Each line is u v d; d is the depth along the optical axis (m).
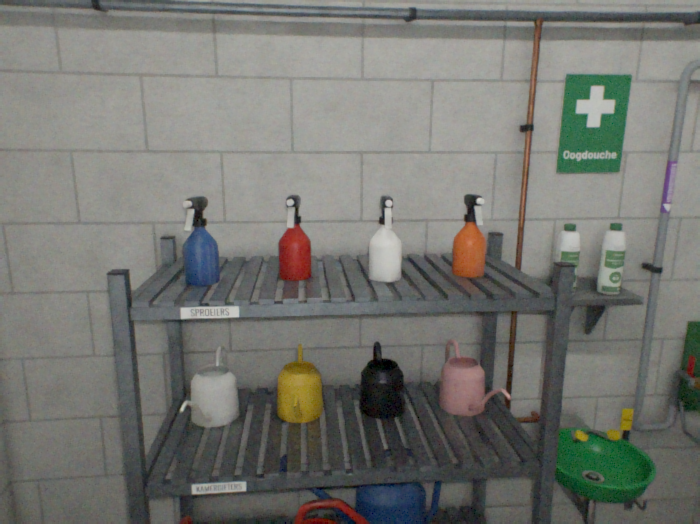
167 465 1.244
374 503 1.562
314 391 1.432
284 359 1.634
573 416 1.754
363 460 1.263
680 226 1.655
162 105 1.438
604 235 1.578
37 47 1.381
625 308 1.701
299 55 1.441
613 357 1.737
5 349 1.548
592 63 1.519
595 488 1.419
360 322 1.630
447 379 1.480
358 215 1.555
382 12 1.382
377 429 1.400
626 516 1.881
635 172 1.603
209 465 1.244
